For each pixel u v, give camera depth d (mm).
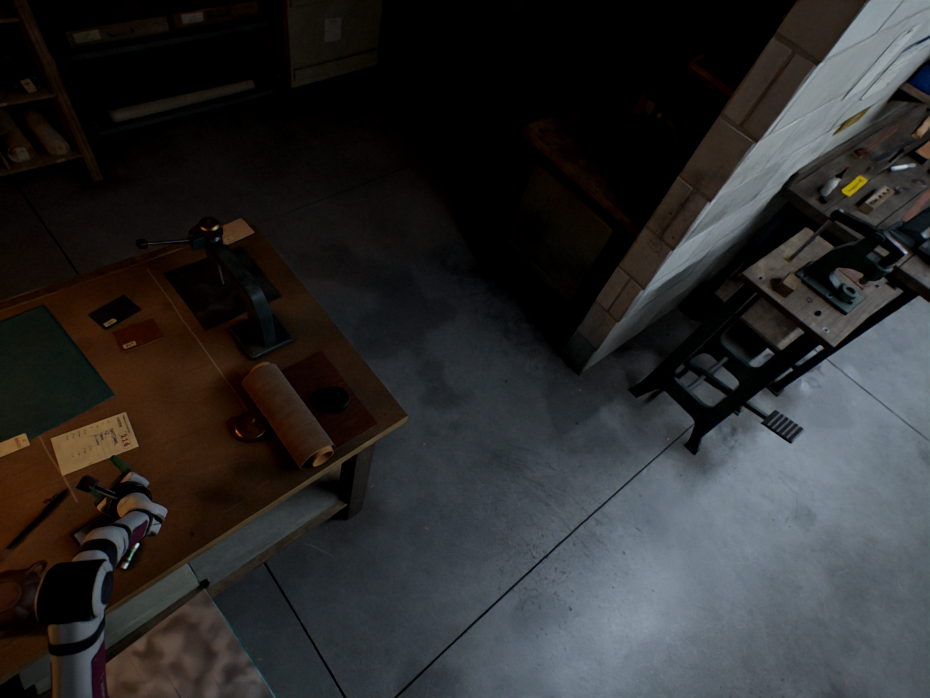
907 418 3065
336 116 3510
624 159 2251
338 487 2099
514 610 2184
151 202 2889
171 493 1354
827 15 1473
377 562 2179
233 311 1644
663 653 2210
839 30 1468
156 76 2915
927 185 2651
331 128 3444
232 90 3198
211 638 1232
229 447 1434
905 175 2666
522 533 2345
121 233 2757
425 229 3154
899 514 2743
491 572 2240
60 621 765
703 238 2260
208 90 3130
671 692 2146
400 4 4025
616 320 2454
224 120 3300
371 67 3658
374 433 1525
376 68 3840
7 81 2493
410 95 3761
